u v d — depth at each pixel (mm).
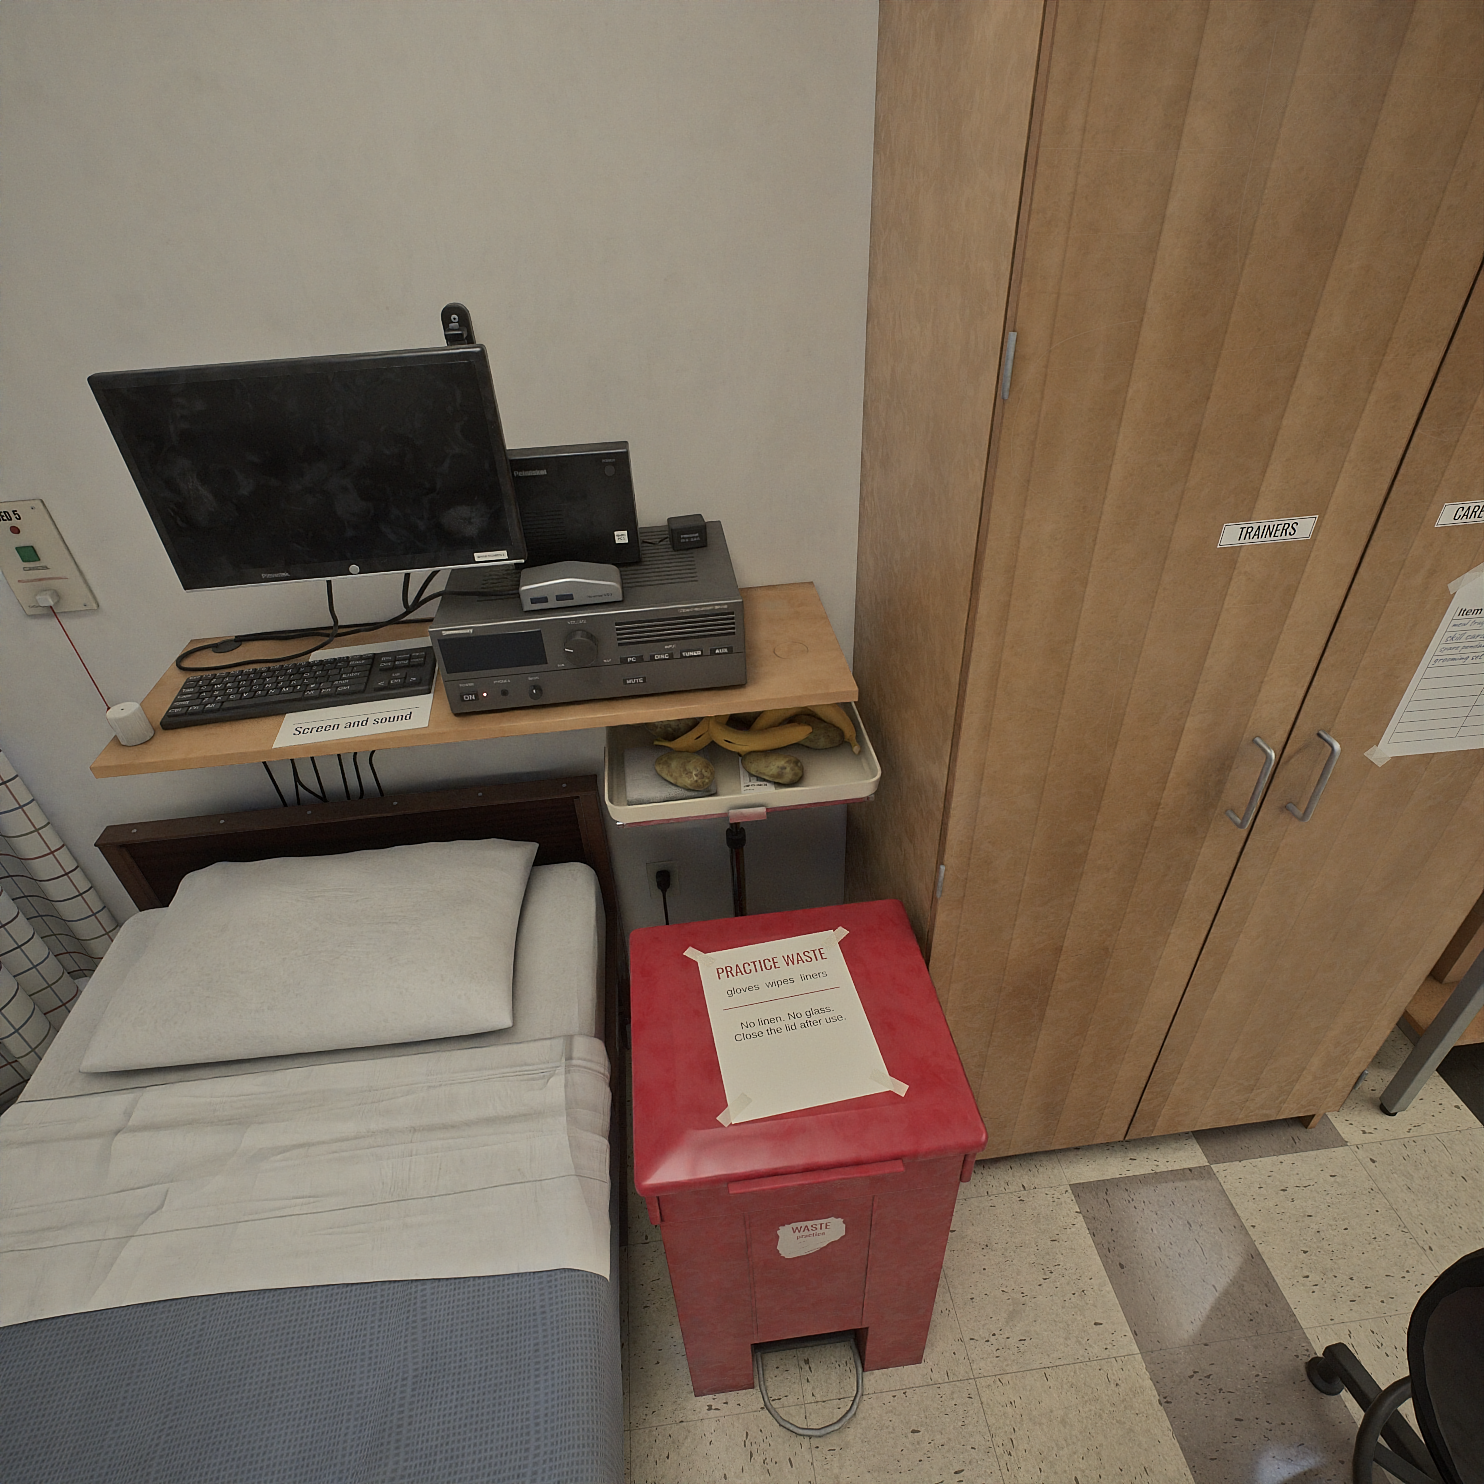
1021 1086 1604
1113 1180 1804
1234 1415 1478
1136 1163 1829
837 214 1248
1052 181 754
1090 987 1447
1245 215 786
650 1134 1107
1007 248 811
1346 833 1292
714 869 1984
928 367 1068
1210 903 1353
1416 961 1507
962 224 913
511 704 1269
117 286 1204
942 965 1370
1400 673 1122
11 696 1545
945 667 1124
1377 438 927
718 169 1200
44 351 1240
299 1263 1100
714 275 1276
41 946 1690
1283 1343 1558
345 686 1323
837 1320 1406
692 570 1299
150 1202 1171
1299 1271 1650
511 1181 1170
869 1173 1068
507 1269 1084
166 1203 1169
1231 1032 1574
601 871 1779
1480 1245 1671
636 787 1429
